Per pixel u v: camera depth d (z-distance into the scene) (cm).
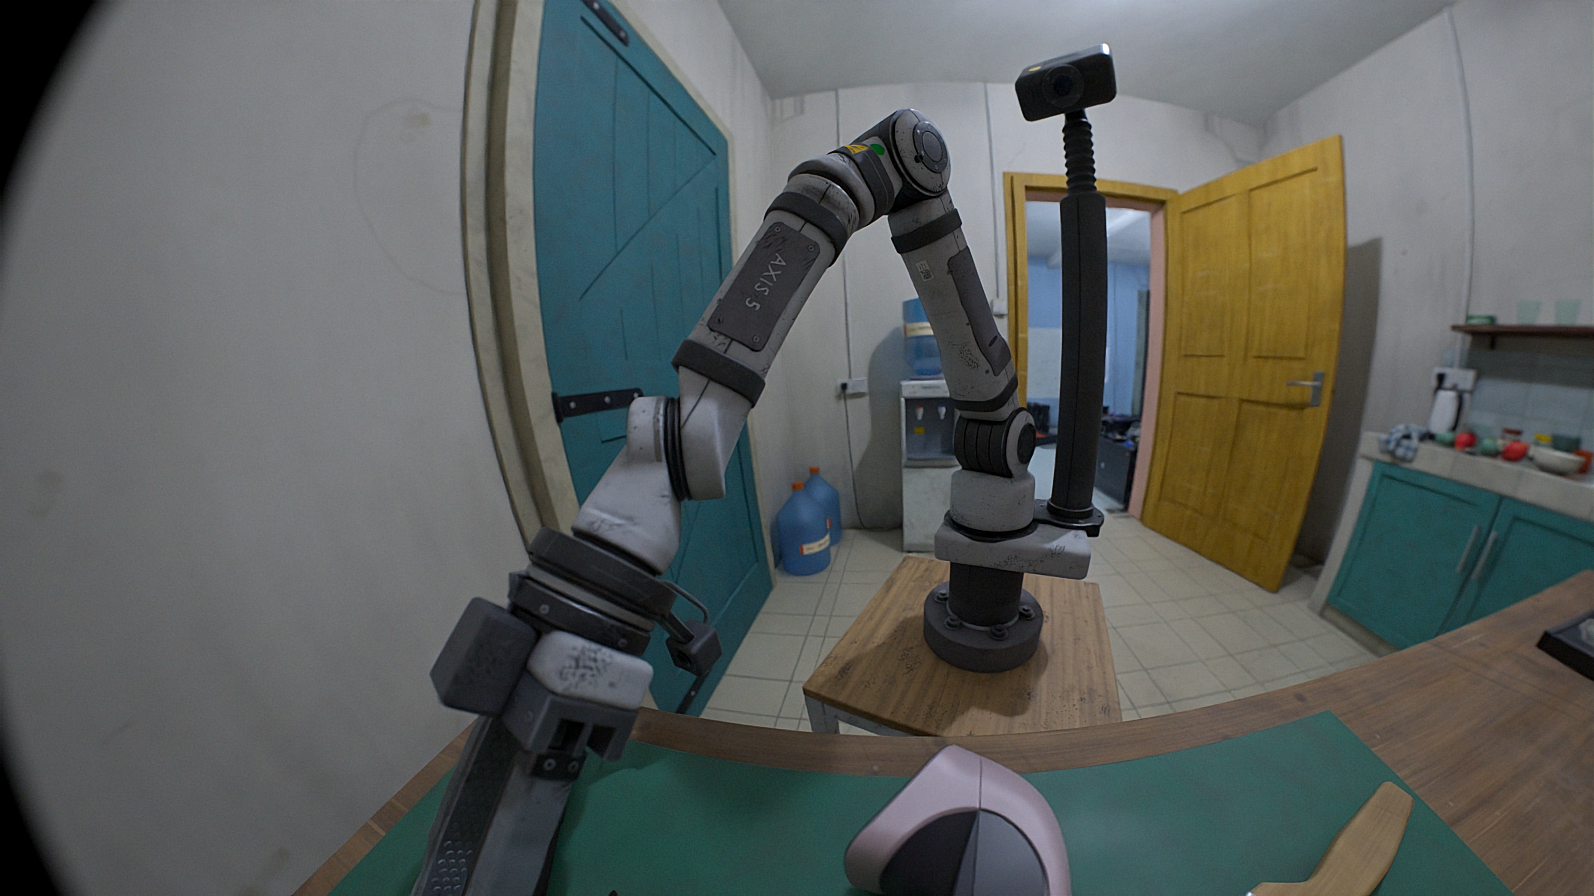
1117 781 15.5
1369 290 107.2
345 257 23.8
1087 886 10.9
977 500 40.5
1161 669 109.0
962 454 41.0
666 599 14.2
